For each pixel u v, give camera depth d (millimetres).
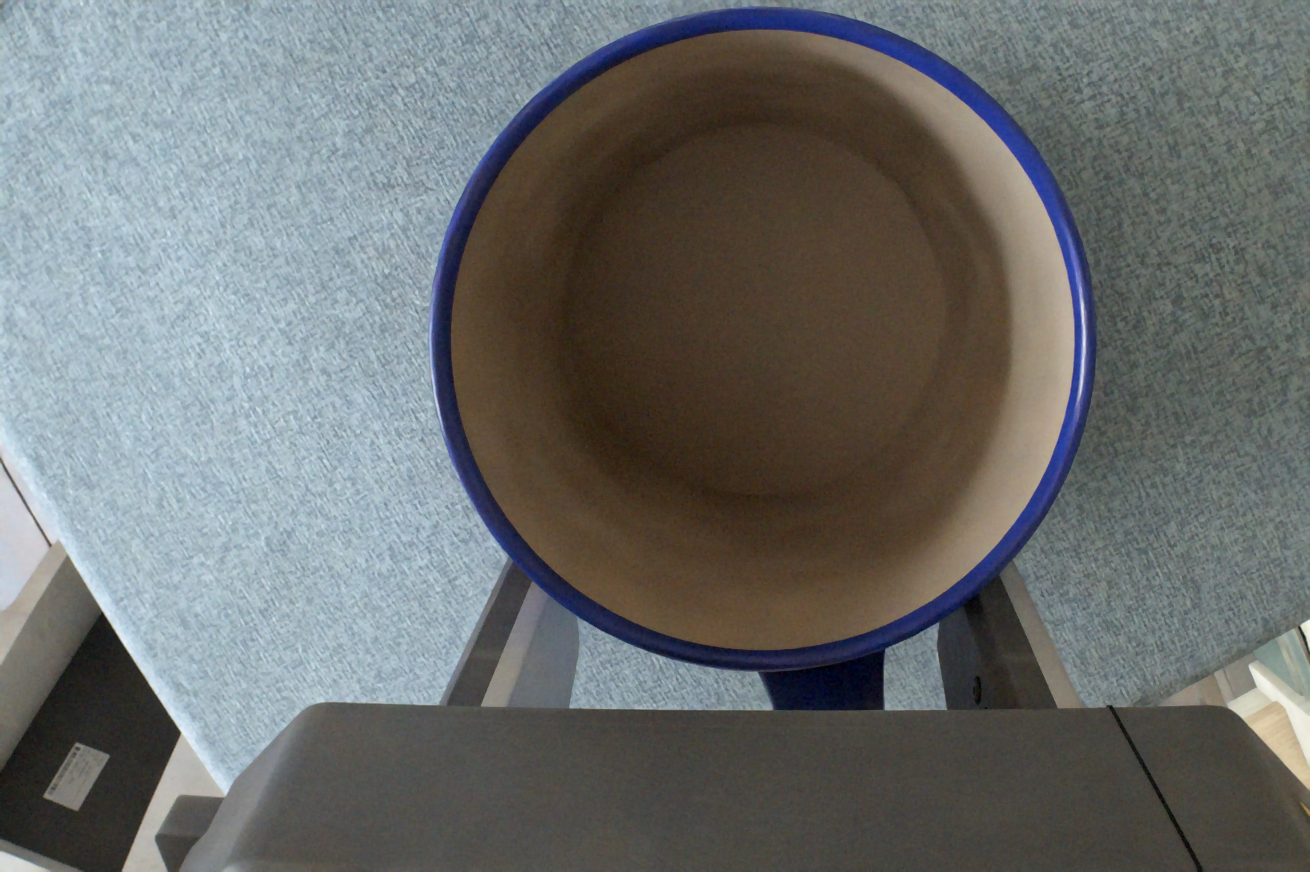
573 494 173
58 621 445
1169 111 228
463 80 222
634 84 145
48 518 240
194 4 216
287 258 228
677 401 230
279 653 246
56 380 231
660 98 165
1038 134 228
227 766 251
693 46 134
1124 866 91
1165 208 232
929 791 99
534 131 132
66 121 219
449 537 242
